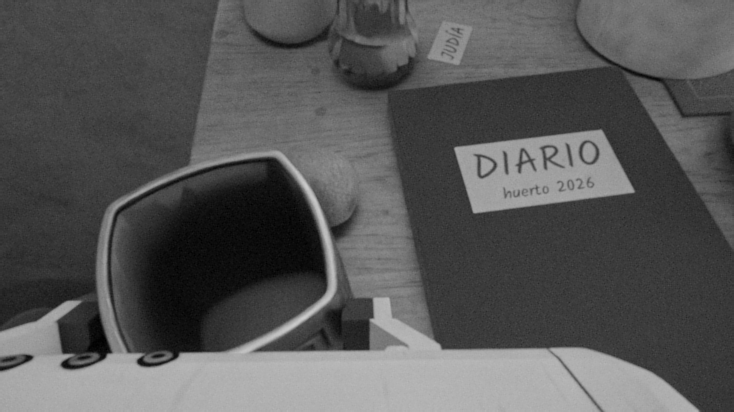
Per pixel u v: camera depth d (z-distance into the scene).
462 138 0.279
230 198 0.178
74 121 0.570
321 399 0.083
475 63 0.342
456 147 0.275
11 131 0.577
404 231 0.267
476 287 0.228
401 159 0.273
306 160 0.236
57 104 0.545
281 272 0.246
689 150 0.295
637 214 0.248
